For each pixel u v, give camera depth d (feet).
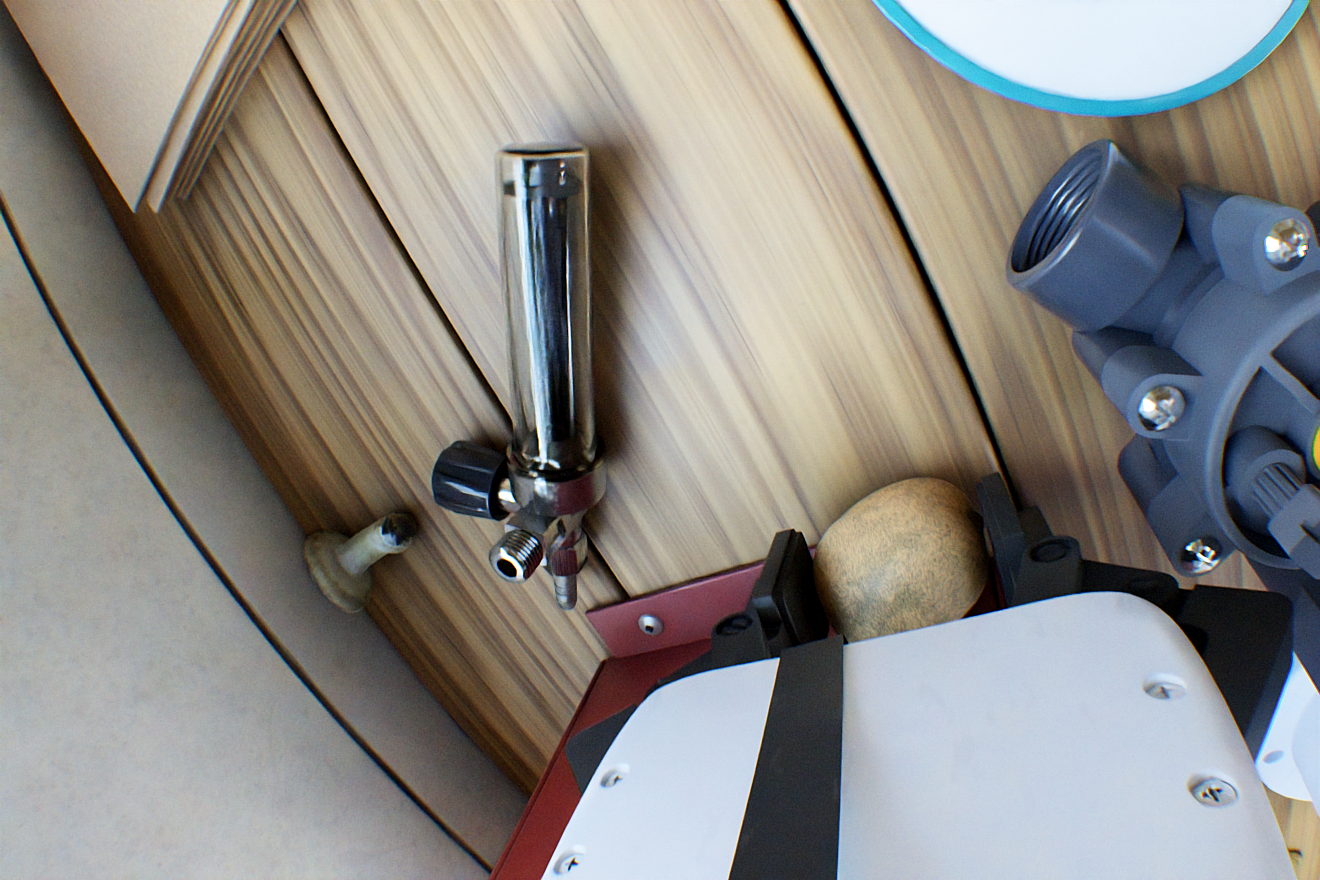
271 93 0.647
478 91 0.587
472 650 0.940
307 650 0.889
